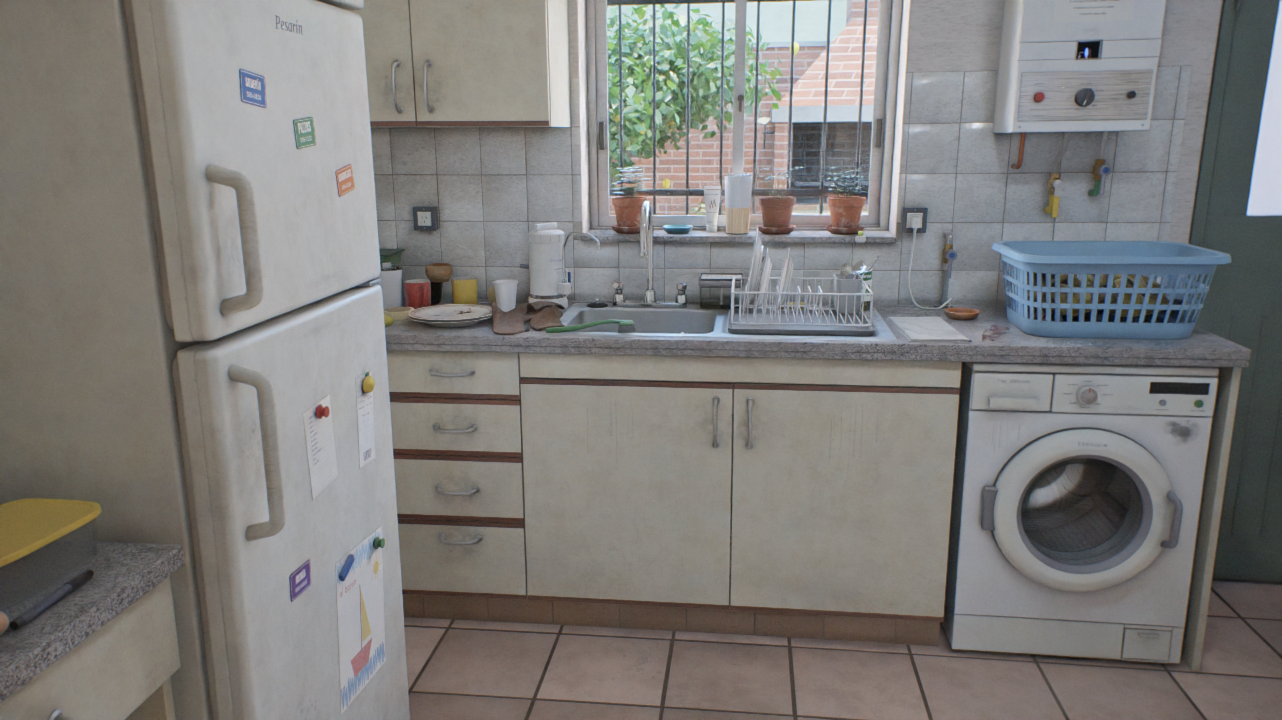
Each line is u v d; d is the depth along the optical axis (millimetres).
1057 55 2650
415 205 3187
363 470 1796
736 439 2644
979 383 2534
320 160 1592
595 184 3252
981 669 2650
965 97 2910
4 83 1234
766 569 2722
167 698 1352
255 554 1409
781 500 2669
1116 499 2896
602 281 3172
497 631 2860
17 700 1052
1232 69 2817
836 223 3073
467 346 2650
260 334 1416
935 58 2896
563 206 3129
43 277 1290
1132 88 2645
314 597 1605
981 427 2564
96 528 1371
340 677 1716
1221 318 2978
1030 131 2703
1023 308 2610
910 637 2768
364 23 2744
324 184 1608
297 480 1534
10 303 1305
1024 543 2583
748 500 2681
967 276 3031
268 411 1332
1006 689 2557
